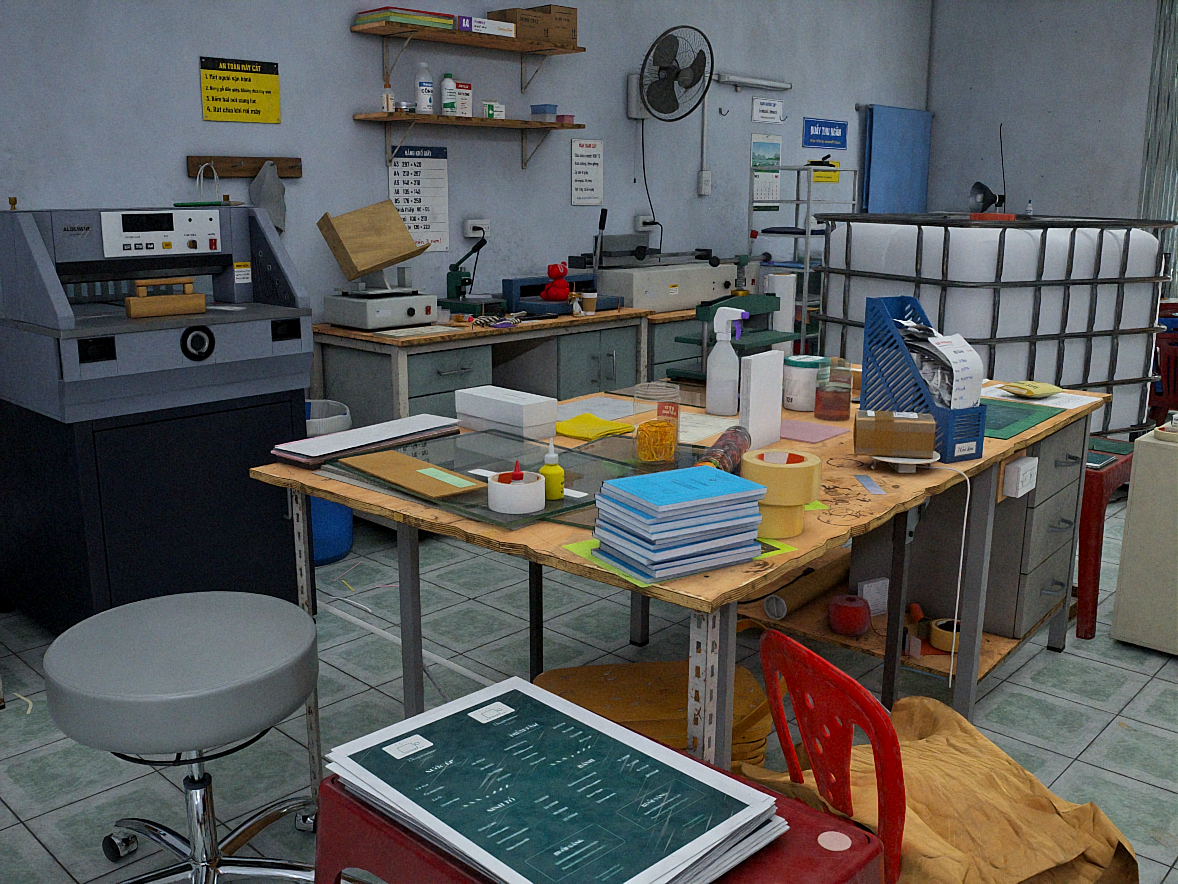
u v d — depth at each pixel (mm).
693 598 1456
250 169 3788
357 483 1999
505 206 4711
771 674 1684
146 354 2714
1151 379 4485
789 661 1599
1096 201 6676
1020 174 6974
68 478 2727
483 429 2425
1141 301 4409
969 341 4022
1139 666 2984
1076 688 2853
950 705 2762
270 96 3813
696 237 5717
